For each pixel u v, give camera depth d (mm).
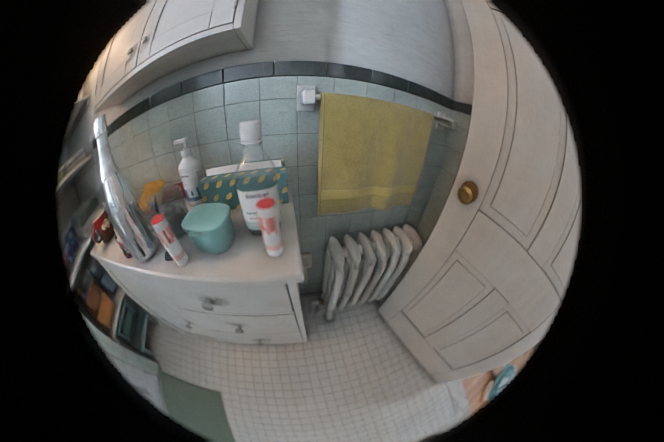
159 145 366
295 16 263
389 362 570
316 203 631
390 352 627
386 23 293
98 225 147
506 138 193
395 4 229
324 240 753
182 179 347
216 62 298
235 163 441
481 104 225
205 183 335
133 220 175
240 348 624
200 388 279
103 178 100
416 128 446
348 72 392
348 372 550
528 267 137
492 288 256
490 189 276
